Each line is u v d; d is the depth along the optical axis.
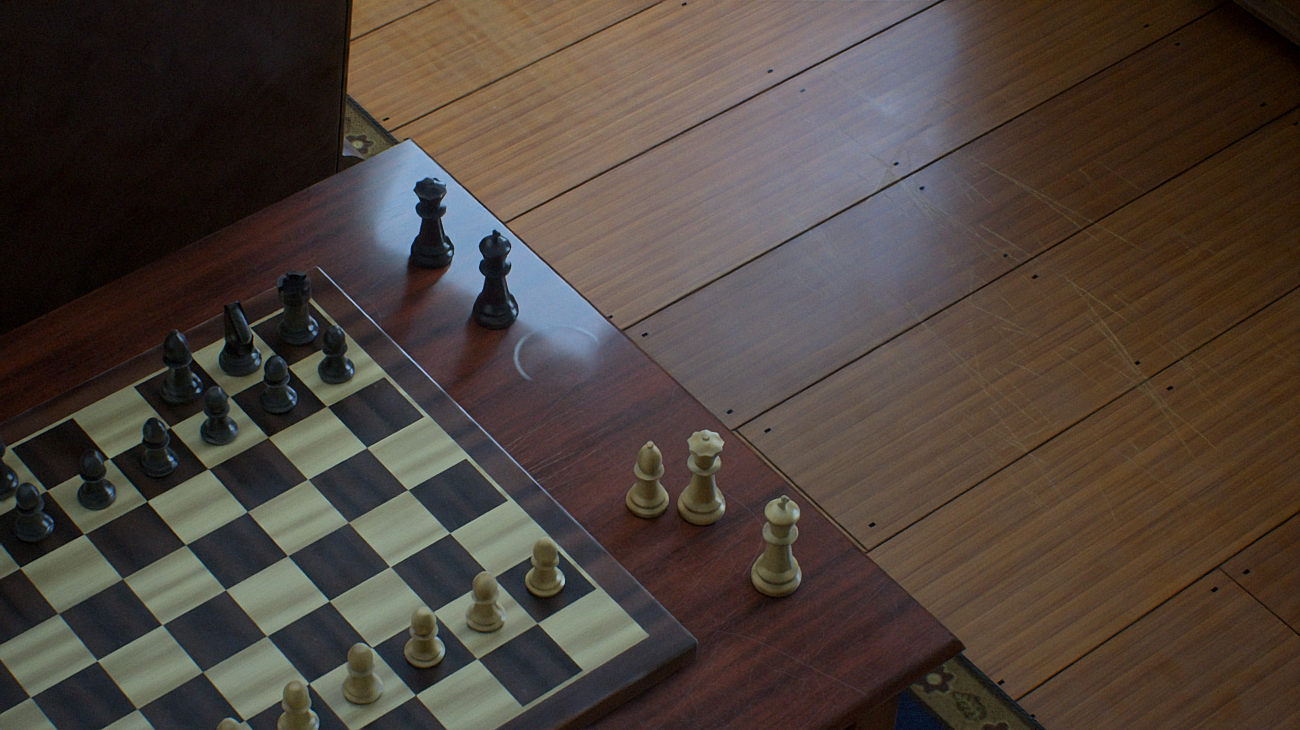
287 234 2.037
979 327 3.024
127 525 1.821
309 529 1.823
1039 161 3.210
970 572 2.789
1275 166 3.215
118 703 1.723
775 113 3.254
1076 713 2.673
